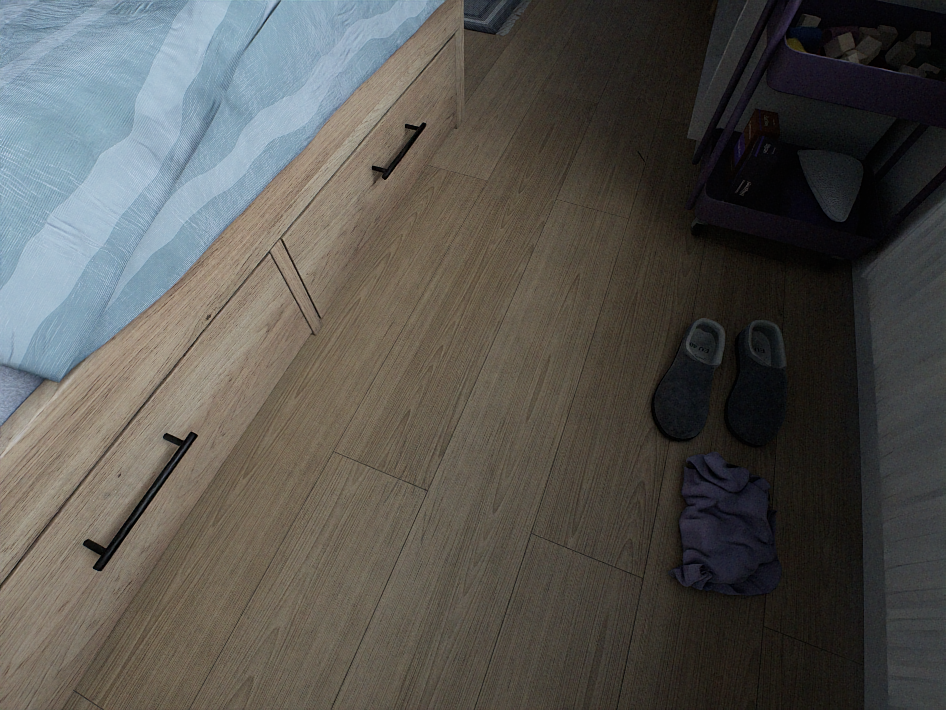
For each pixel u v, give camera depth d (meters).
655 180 1.217
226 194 0.593
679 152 1.280
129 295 0.505
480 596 0.714
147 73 0.462
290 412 0.874
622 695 0.648
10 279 0.387
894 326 0.707
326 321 0.982
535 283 1.035
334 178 0.837
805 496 0.792
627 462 0.824
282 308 0.818
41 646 0.556
